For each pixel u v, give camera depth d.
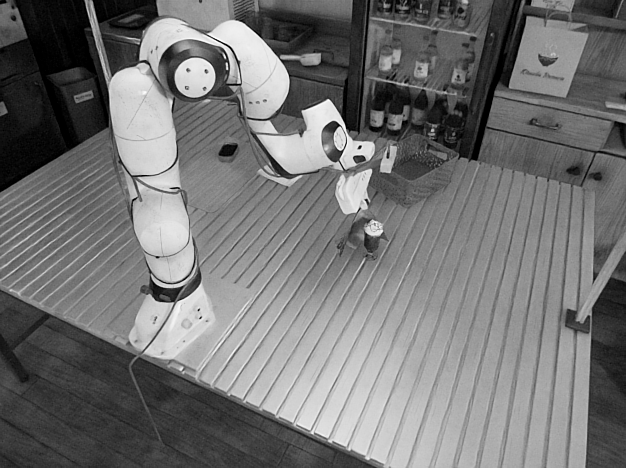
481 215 1.588
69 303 1.258
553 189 1.715
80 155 1.818
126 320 1.205
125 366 1.987
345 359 1.148
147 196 0.965
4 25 2.546
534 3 1.978
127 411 1.833
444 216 1.579
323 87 2.238
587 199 1.673
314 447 1.746
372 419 1.031
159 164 0.902
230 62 0.855
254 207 1.599
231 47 0.836
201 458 1.704
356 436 1.001
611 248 2.239
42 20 3.130
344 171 1.211
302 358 1.147
